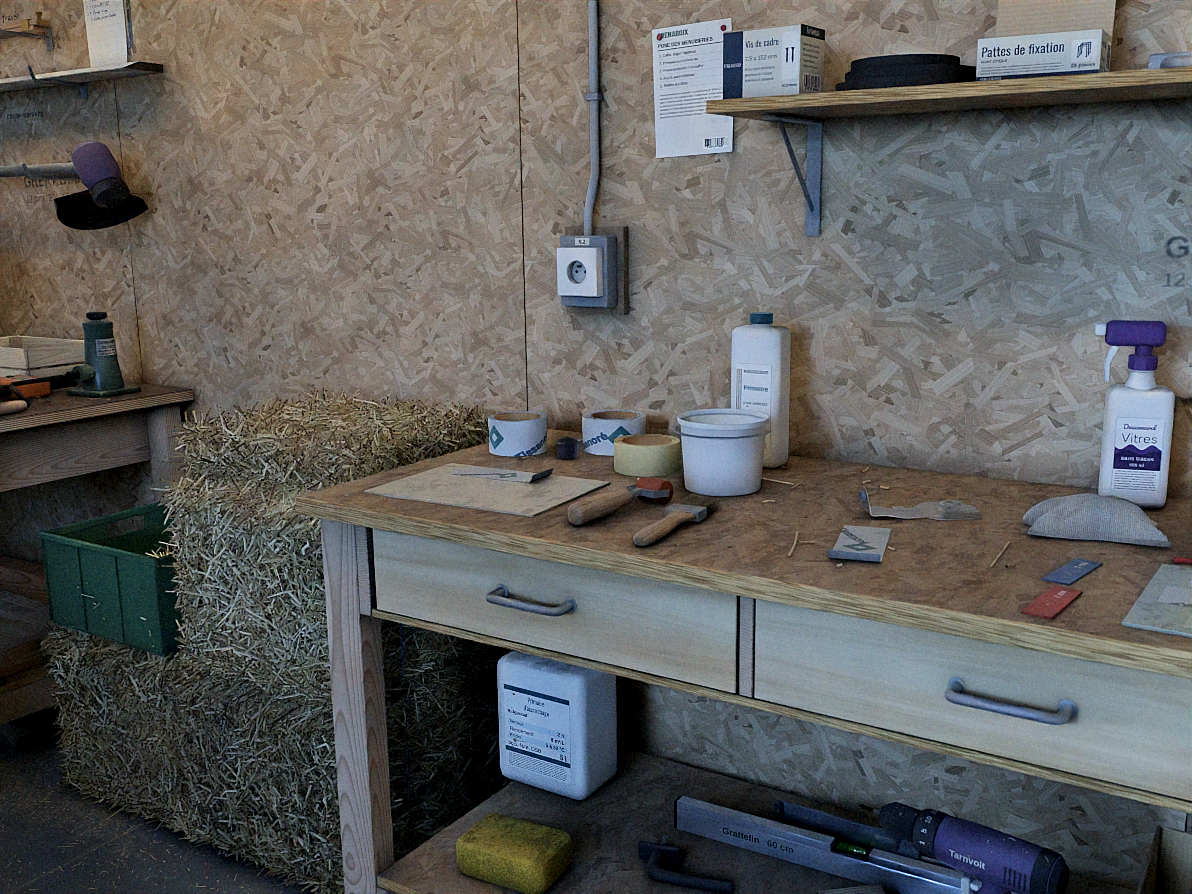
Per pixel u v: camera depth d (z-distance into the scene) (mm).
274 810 2099
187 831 2258
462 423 2138
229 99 2517
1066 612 1165
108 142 2770
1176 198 1557
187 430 2124
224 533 2039
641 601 1412
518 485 1720
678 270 1991
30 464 2528
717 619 1357
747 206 1899
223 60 2506
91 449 2650
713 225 1939
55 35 2807
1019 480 1739
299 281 2501
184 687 2158
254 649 2054
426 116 2229
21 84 2796
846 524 1499
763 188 1878
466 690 2212
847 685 1280
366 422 2111
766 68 1626
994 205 1687
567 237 2039
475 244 2221
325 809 2014
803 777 2038
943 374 1773
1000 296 1705
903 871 1705
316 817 2036
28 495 3247
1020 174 1659
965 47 1669
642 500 1637
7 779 2521
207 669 2135
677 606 1384
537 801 1998
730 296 1945
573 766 1974
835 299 1845
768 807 1968
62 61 2810
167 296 2755
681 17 1902
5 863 2192
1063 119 1615
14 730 2701
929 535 1443
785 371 1802
